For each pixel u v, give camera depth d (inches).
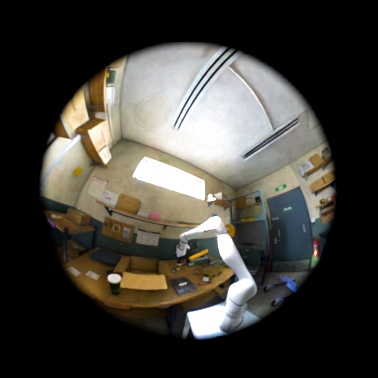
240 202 76.20
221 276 15.86
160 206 39.74
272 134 21.50
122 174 33.27
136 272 12.74
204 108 24.50
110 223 21.07
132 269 13.17
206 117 29.13
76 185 11.39
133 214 22.73
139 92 13.29
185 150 53.22
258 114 17.20
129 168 36.71
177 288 10.55
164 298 5.97
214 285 11.55
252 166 54.18
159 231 34.14
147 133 39.25
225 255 9.61
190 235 20.34
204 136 40.80
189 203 50.35
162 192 43.40
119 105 15.37
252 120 22.08
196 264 27.00
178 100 21.27
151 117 29.15
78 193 13.15
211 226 17.17
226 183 88.04
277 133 18.15
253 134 29.47
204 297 13.69
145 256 24.78
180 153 56.31
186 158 60.77
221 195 57.19
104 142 18.23
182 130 38.40
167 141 46.38
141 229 29.87
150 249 27.76
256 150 36.30
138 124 31.80
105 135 16.51
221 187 79.48
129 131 34.99
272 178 50.64
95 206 19.50
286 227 26.27
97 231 16.25
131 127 32.55
